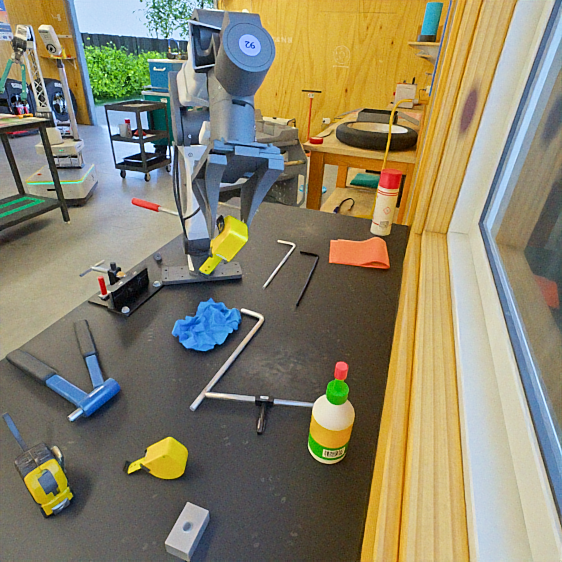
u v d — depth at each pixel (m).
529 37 0.511
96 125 7.669
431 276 0.557
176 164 0.779
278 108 6.248
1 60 6.341
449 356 0.408
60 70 3.430
